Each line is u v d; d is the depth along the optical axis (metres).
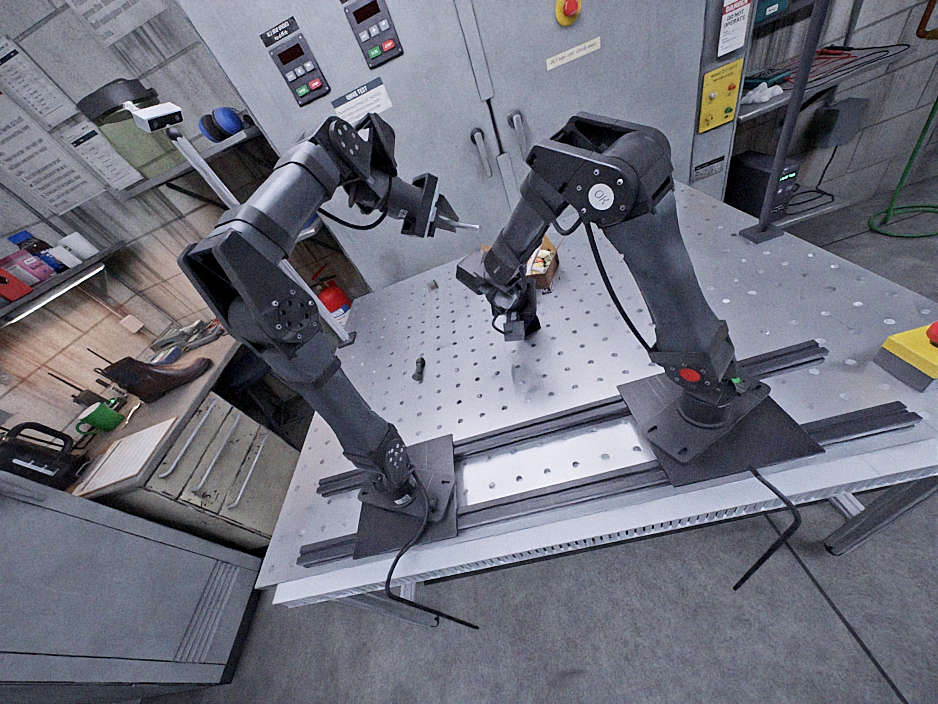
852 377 0.486
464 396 0.738
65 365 1.335
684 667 0.829
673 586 0.941
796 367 0.515
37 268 1.232
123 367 1.205
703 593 0.909
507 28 0.898
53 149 1.259
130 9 1.041
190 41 1.102
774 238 0.738
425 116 1.014
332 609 1.229
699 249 0.801
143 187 1.094
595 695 0.849
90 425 1.349
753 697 0.761
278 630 1.245
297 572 0.584
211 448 1.210
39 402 1.234
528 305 0.705
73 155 1.281
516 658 0.952
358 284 1.767
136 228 1.479
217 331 1.557
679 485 0.438
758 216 1.405
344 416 0.429
